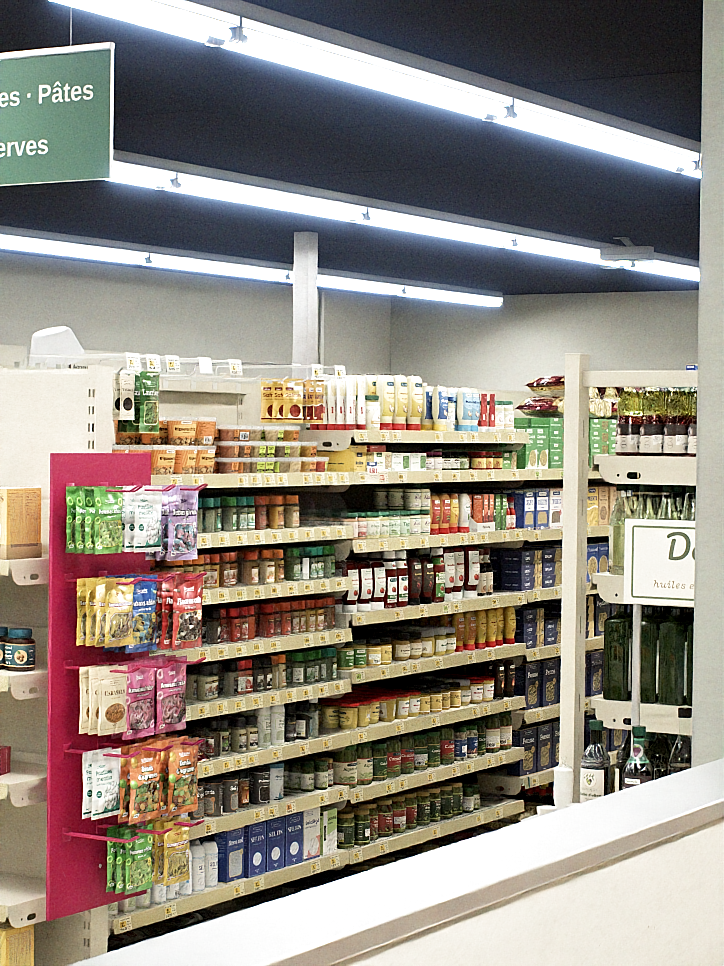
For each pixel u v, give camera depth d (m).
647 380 5.514
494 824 8.894
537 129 7.342
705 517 2.770
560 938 1.972
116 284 15.071
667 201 10.536
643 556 5.466
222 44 5.779
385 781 7.871
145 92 7.339
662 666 5.560
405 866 1.904
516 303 17.633
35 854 6.523
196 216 11.549
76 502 6.109
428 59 6.594
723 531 2.758
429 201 10.664
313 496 8.282
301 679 7.426
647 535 5.460
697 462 2.776
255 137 8.429
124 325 15.158
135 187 10.204
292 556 7.374
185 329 15.769
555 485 9.582
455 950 1.804
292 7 5.841
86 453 6.263
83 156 4.467
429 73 6.558
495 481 8.811
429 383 18.055
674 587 5.424
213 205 10.975
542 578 8.960
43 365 6.827
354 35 6.231
